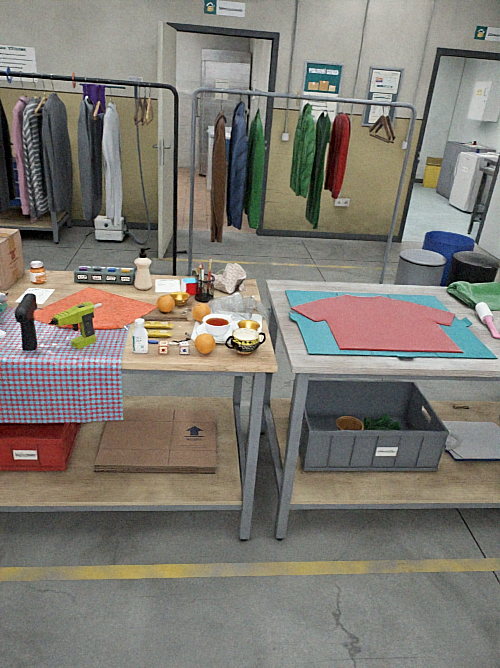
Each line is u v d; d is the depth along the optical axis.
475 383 3.433
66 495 2.001
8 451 2.048
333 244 6.054
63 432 2.071
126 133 5.535
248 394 3.113
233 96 8.647
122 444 2.240
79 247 5.280
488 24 5.354
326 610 1.890
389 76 5.493
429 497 2.140
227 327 1.840
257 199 3.335
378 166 5.914
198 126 9.519
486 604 1.961
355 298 2.292
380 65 5.443
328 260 5.510
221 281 2.287
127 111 5.439
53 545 2.051
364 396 2.540
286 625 1.827
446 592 1.995
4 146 3.442
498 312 2.295
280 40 5.262
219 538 2.143
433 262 3.748
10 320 1.873
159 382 3.157
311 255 5.620
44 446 2.052
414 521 2.307
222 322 1.866
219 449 2.310
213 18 5.127
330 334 1.956
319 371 1.754
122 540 2.097
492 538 2.253
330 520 2.275
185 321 1.978
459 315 2.232
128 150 5.613
